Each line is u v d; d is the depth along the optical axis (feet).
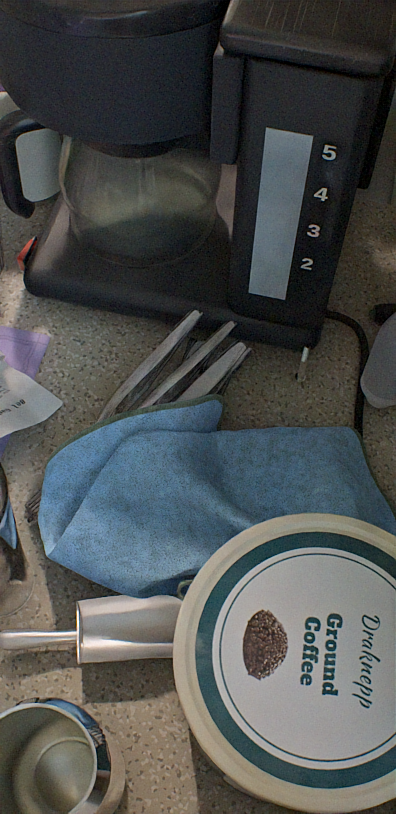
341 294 1.975
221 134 1.322
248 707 1.030
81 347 1.883
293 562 1.131
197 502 1.524
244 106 1.274
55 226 1.918
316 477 1.591
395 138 2.550
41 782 1.384
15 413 1.740
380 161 2.494
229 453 1.678
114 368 1.855
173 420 1.628
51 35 1.217
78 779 1.382
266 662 1.059
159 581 1.478
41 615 1.564
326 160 1.315
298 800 0.968
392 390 1.693
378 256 2.040
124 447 1.567
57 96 1.330
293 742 1.008
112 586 1.493
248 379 1.846
